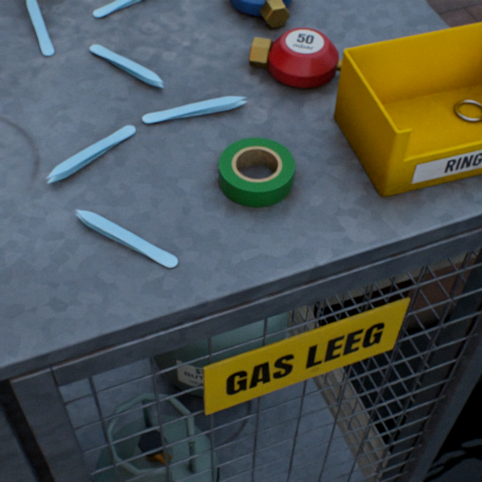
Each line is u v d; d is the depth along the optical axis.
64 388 1.472
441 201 0.635
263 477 1.371
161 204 0.628
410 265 0.649
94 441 1.407
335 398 1.513
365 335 0.728
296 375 0.738
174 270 0.587
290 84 0.709
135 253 0.596
